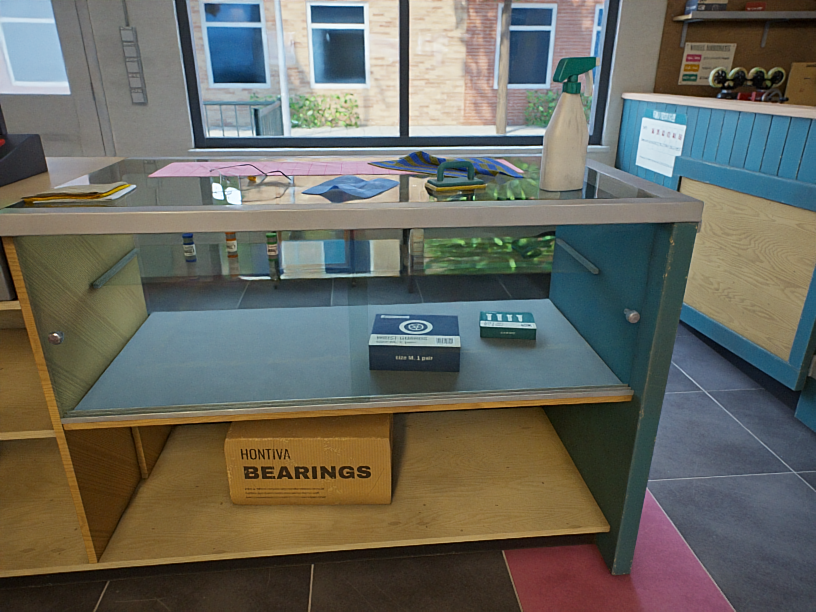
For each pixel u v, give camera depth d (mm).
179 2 3057
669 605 1398
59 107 3156
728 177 2322
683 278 1176
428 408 1287
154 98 3181
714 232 2435
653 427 1311
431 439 1808
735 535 1608
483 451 1753
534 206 1083
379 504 1539
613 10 3276
